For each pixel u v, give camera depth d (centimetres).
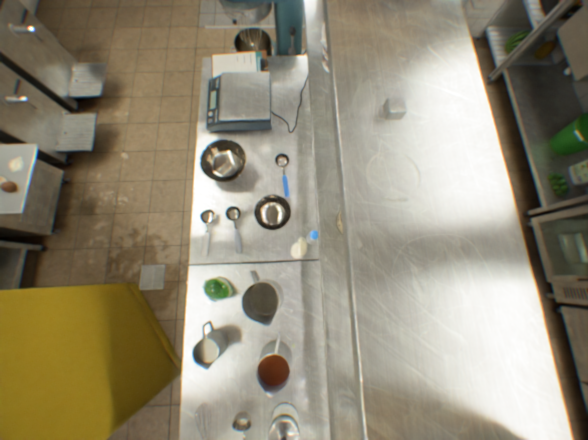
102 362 122.7
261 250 110.4
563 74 224.9
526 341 31.2
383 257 33.2
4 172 143.9
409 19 43.4
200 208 114.1
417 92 39.7
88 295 141.5
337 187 72.7
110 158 214.7
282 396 97.0
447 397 29.4
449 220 34.7
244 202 115.4
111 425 107.2
